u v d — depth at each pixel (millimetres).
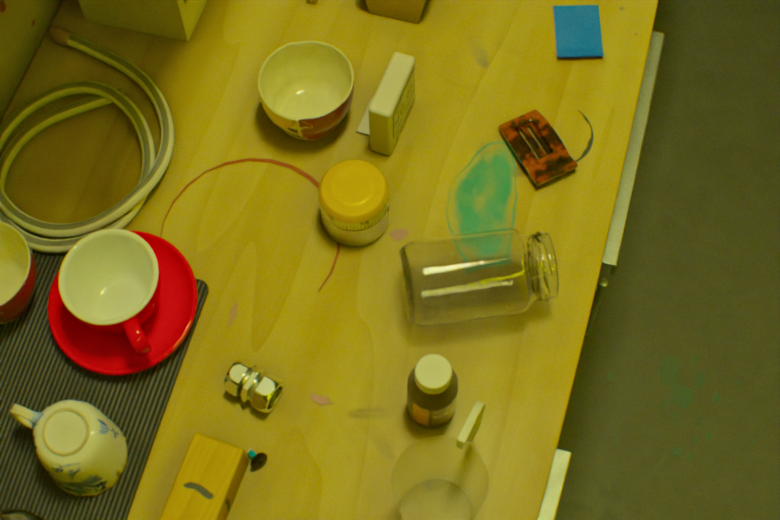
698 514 1874
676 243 2072
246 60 1163
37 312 1053
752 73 2221
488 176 1105
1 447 1000
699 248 2068
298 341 1042
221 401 1020
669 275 2048
